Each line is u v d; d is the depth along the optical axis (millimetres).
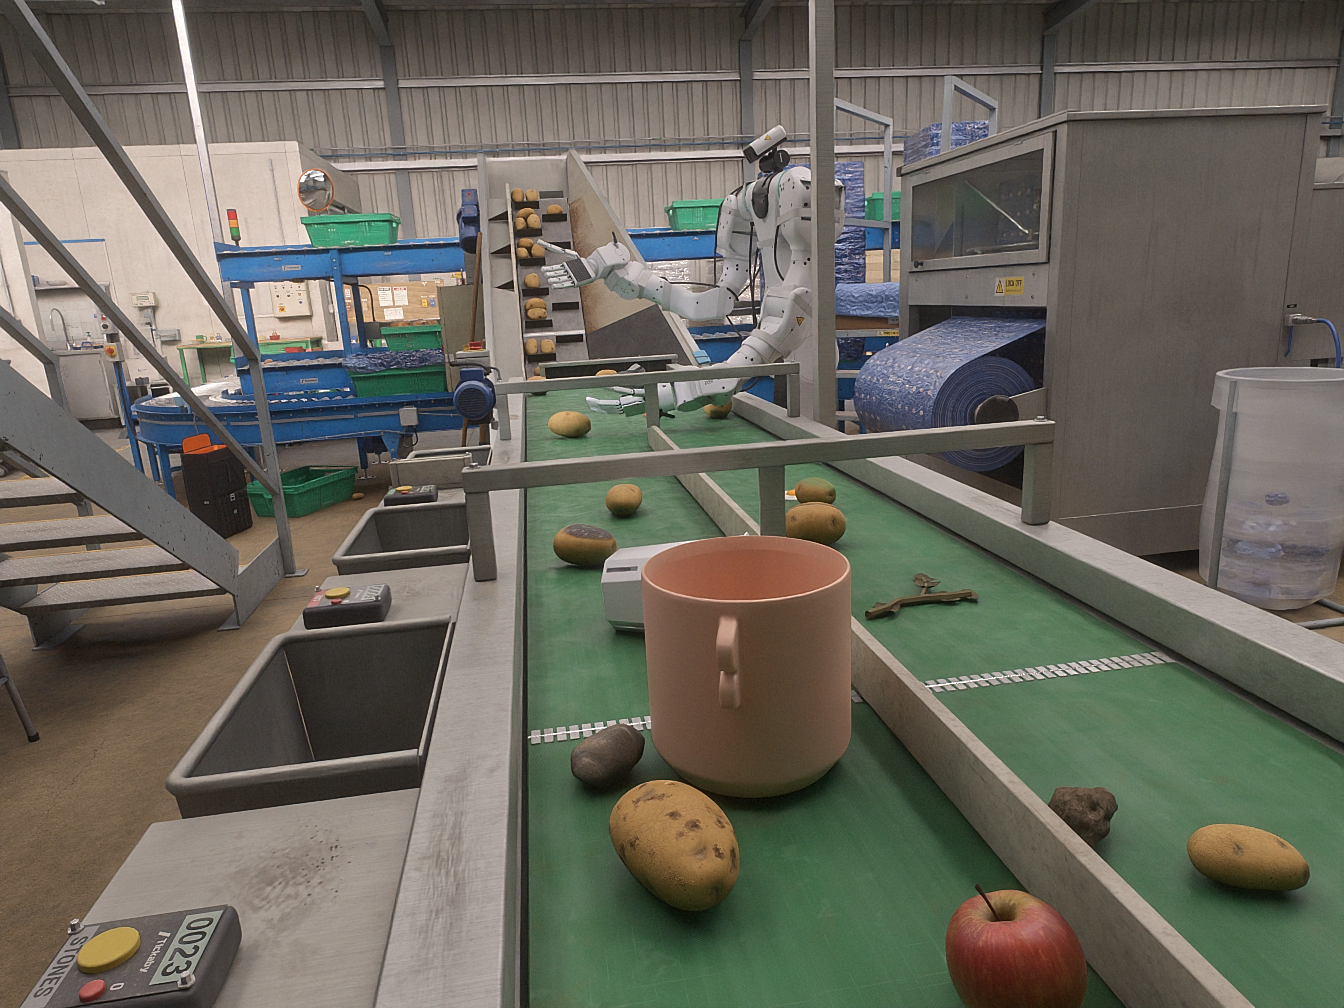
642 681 783
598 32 13550
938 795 586
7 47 12385
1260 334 3096
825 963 447
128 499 2504
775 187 2236
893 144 14517
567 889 514
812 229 1800
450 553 1049
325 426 5198
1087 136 2824
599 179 14074
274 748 736
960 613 899
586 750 613
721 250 2582
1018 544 1013
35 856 1948
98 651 3145
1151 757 617
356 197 13258
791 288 2127
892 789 596
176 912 421
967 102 14708
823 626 559
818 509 1128
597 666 820
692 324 14816
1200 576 3266
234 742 659
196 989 376
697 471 940
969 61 14550
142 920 416
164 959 389
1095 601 878
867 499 1386
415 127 13478
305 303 10205
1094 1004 413
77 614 3491
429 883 451
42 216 9699
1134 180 2885
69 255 2233
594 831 568
